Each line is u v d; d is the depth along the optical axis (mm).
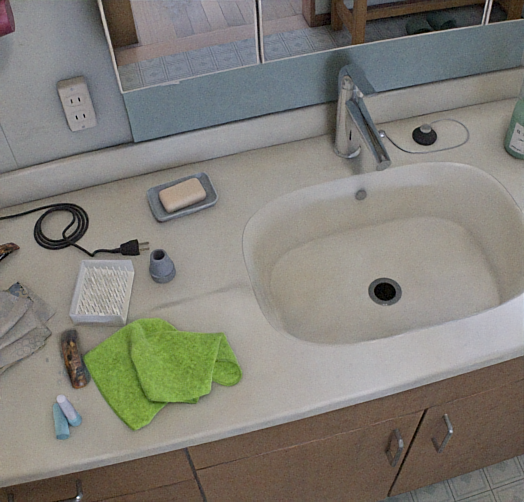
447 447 1305
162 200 1162
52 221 1183
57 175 1180
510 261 1137
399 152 1215
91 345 1027
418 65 1172
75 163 1168
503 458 1509
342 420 1037
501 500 1565
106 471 989
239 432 947
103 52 1024
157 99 1108
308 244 1261
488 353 962
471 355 963
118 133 1161
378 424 1092
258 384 967
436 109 1262
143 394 961
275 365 983
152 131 1160
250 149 1240
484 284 1182
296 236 1239
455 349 971
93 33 992
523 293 1017
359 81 1049
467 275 1203
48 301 1082
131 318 1050
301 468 1178
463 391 1072
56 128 1119
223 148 1223
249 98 1151
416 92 1216
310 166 1211
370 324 1167
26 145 1132
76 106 1065
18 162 1157
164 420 945
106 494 1068
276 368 979
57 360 1016
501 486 1586
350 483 1332
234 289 1067
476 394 1103
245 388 965
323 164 1211
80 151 1173
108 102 1103
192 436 929
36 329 1046
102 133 1153
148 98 1102
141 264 1111
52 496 1028
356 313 1182
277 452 1083
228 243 1122
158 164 1217
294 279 1229
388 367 964
